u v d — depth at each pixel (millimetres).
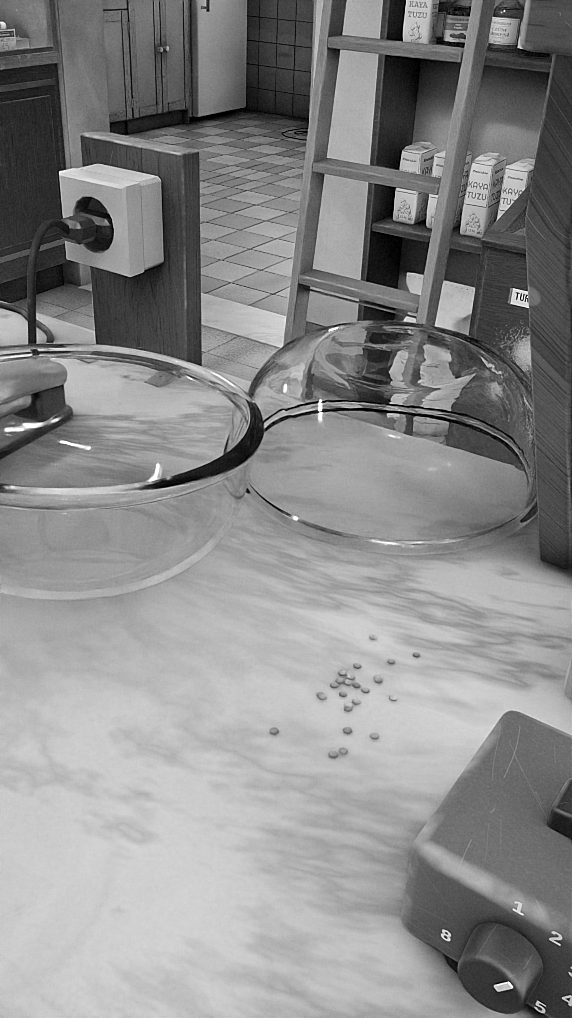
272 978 333
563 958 296
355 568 543
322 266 2934
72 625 491
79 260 708
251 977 333
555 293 375
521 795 334
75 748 420
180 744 424
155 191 681
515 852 313
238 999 326
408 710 447
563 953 295
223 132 6156
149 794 400
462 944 321
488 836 318
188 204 688
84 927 347
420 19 2268
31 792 398
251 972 334
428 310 2082
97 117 3373
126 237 673
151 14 5746
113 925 348
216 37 6241
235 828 386
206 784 405
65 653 473
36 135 3195
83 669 463
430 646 487
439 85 2491
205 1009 322
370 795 403
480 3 1826
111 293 763
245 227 4328
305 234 2194
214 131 6173
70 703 443
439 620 505
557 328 391
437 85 2494
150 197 679
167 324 743
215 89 6398
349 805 398
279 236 4226
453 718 444
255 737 429
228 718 439
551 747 354
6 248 3254
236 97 6605
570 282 369
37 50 3085
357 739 430
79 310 3370
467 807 329
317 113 2082
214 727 434
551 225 349
